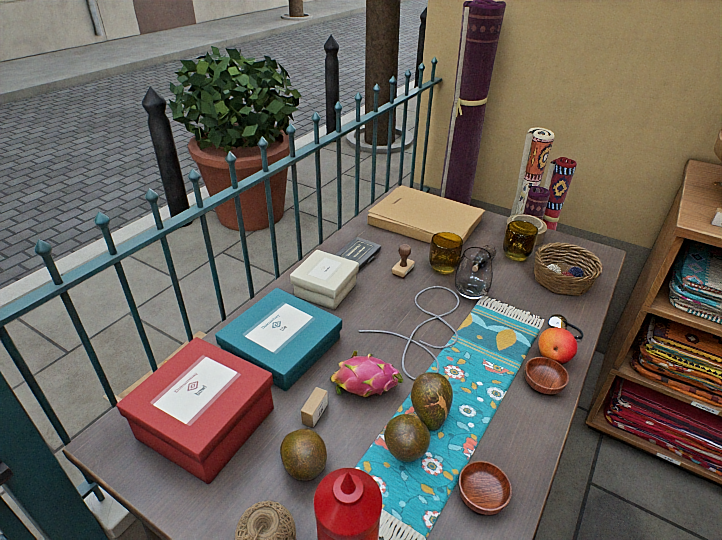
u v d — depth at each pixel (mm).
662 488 1590
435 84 1807
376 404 887
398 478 769
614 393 1659
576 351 942
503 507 707
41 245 757
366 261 1233
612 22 1469
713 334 1441
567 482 1602
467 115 1706
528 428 850
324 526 532
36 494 864
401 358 979
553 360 940
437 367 954
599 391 1623
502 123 1807
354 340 1018
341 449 812
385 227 1371
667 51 1433
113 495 754
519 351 994
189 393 785
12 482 814
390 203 1426
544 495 752
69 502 935
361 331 1036
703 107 1454
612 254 1290
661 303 1377
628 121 1580
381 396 901
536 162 1568
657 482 1606
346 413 870
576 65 1579
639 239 1751
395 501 739
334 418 861
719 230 1187
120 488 752
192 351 860
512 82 1714
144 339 1005
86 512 982
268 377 815
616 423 1661
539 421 862
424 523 711
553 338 936
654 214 1681
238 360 844
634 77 1510
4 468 774
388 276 1199
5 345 764
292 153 1226
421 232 1315
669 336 1431
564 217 1862
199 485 757
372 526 535
